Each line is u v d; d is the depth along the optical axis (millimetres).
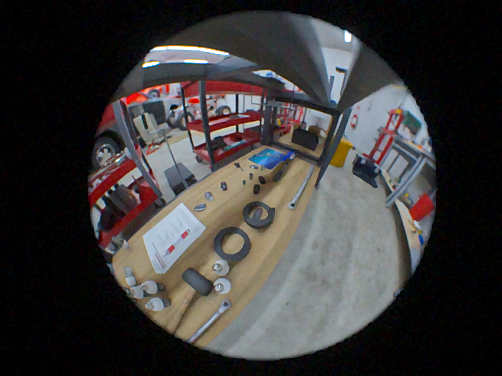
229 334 165
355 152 2175
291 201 511
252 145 1278
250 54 89
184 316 118
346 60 1127
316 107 676
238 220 431
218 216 432
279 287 379
